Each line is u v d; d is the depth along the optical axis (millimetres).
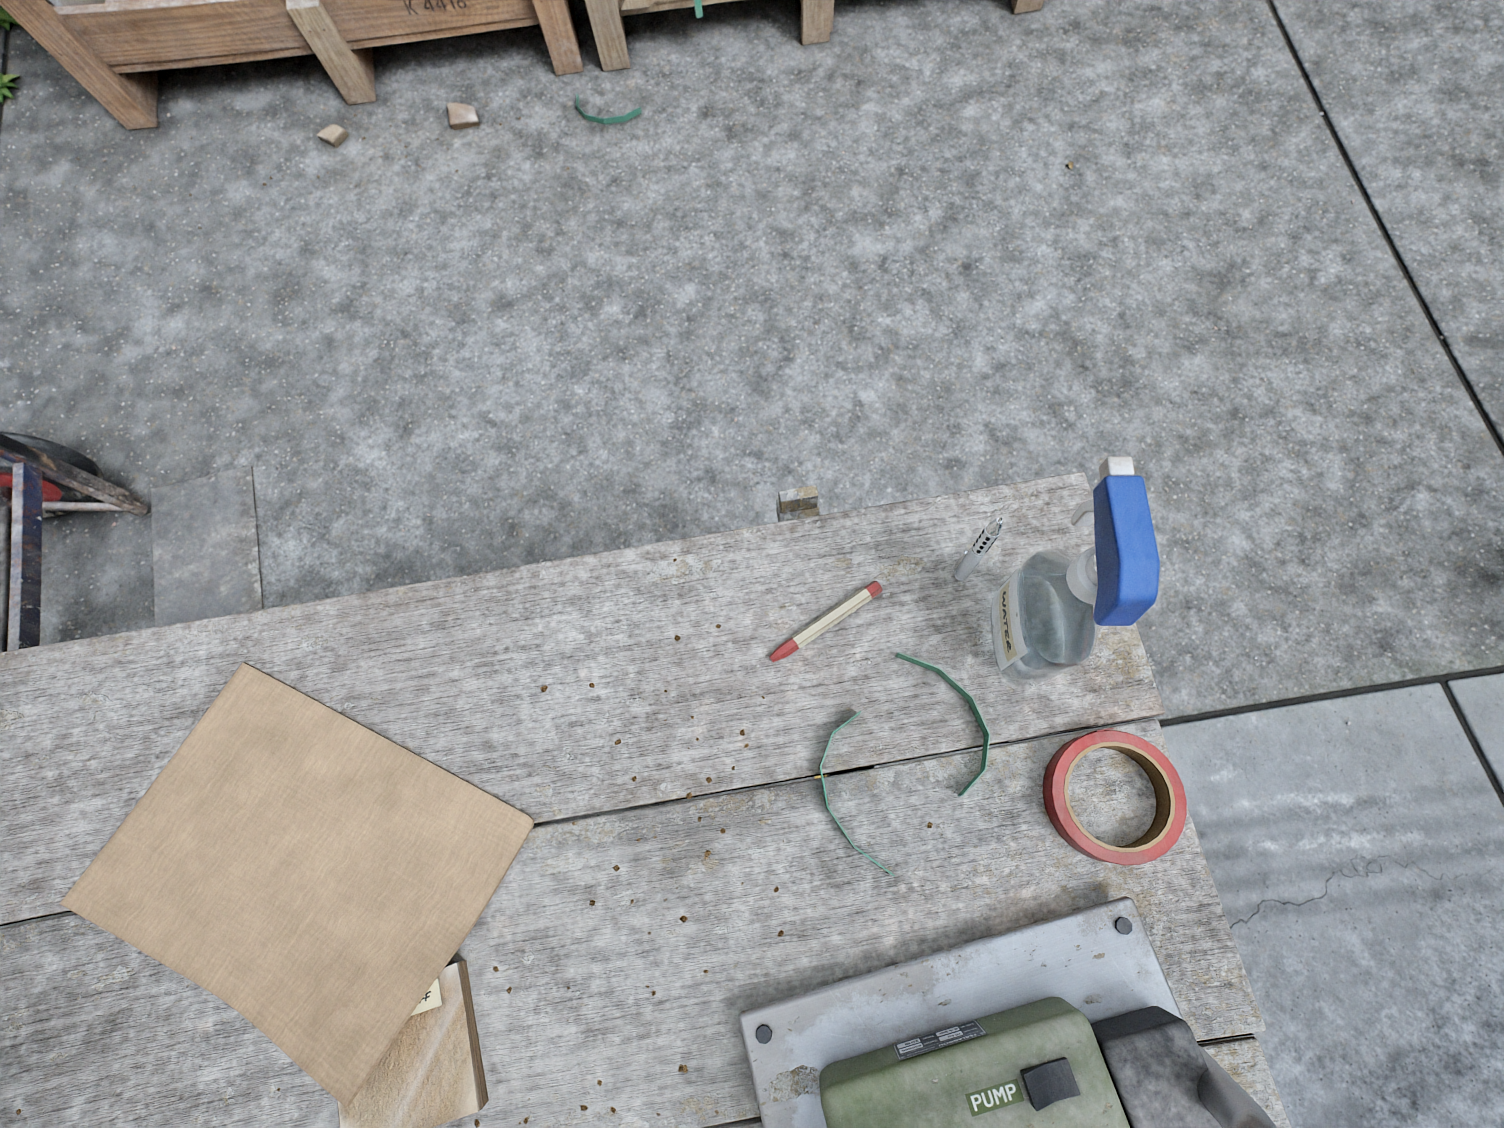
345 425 1613
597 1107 537
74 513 1571
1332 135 1755
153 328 1707
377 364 1658
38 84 1935
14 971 582
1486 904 1255
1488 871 1270
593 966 565
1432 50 1804
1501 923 1247
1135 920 539
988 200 1733
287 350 1678
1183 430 1535
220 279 1743
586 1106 537
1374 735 1340
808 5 1811
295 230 1780
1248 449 1517
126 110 1841
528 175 1807
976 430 1553
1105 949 534
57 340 1704
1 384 1672
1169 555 1455
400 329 1684
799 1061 520
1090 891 568
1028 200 1729
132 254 1772
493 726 623
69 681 649
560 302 1691
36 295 1743
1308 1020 1212
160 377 1667
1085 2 1906
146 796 612
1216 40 1849
